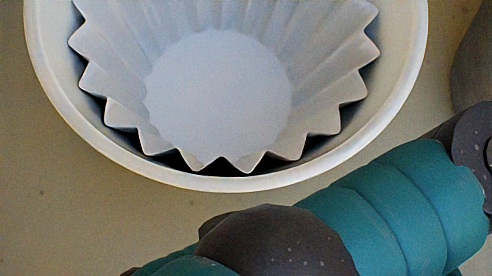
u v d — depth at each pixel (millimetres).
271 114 309
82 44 266
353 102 264
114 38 287
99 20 278
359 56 272
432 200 116
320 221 110
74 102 241
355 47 271
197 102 309
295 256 105
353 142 235
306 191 311
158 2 299
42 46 241
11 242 299
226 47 316
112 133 253
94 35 268
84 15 266
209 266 104
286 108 310
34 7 244
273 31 311
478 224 118
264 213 110
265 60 315
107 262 298
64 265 297
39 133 312
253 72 314
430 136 127
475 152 121
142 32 301
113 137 247
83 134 232
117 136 255
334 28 284
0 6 328
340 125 255
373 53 266
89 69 258
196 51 315
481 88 292
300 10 296
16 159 309
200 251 110
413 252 113
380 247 110
